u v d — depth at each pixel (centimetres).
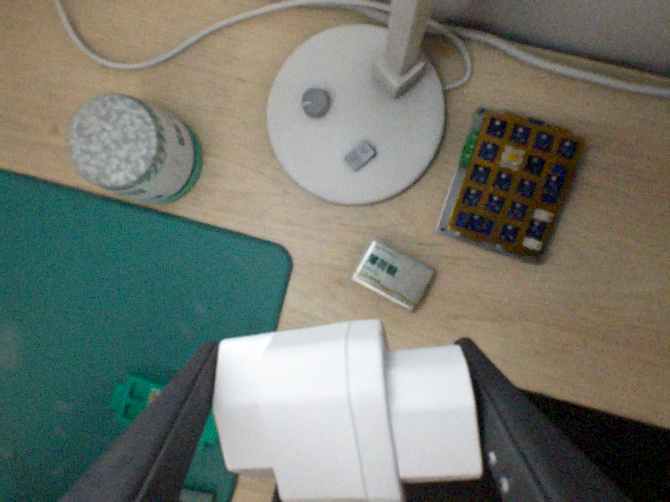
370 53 35.7
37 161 40.1
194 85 38.9
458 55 37.1
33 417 40.7
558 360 37.4
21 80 40.0
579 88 36.5
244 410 10.8
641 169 36.4
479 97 37.1
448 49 37.2
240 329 39.0
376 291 36.7
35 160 40.2
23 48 39.9
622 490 37.2
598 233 36.8
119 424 40.1
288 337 11.2
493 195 36.1
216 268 38.9
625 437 37.0
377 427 9.5
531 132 34.7
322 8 37.8
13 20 39.9
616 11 32.0
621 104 36.3
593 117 36.5
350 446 9.7
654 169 36.3
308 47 36.2
